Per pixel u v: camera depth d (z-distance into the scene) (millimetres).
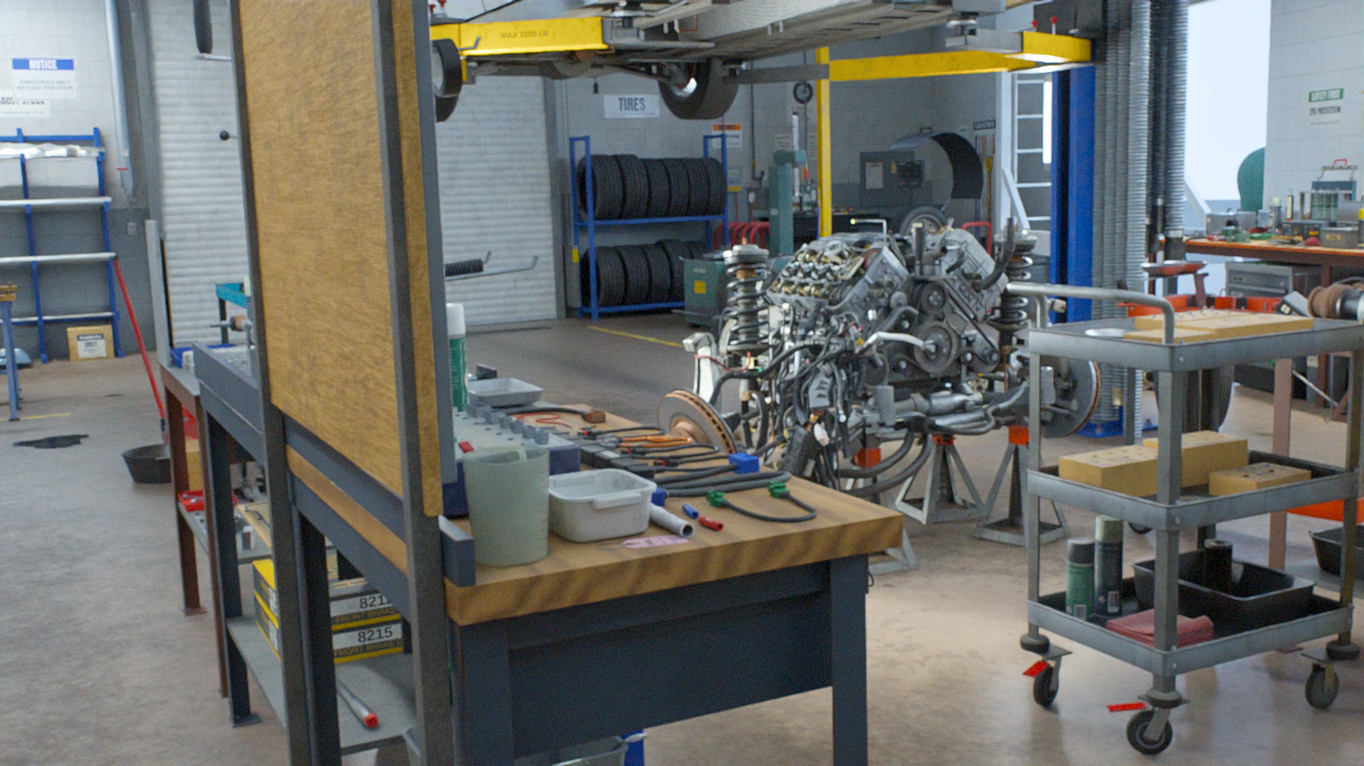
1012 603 4021
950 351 4602
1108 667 3479
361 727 2591
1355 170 8174
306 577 2261
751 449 4638
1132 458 3144
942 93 14658
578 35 4758
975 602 4042
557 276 13137
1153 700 2875
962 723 3156
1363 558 3386
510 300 12969
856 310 4464
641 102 13410
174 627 4063
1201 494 3127
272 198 1973
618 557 1451
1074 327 3207
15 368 8962
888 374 4494
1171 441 2794
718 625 1610
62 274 11269
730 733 3143
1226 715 3152
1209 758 2927
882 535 1587
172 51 11405
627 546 1490
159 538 5139
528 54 6503
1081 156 6416
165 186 11486
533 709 1515
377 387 1506
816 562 1614
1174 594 2854
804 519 1575
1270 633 2997
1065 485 3081
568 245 13033
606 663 1549
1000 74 11196
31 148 10735
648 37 6443
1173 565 2842
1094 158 6333
